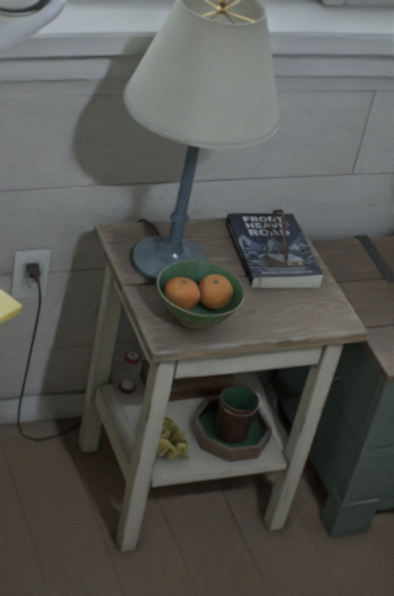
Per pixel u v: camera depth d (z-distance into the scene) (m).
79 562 2.467
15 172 2.338
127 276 2.296
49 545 2.488
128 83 2.153
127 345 2.708
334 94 2.463
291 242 2.421
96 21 2.184
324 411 2.625
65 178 2.384
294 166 2.546
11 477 2.611
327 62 2.386
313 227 2.666
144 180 2.447
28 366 2.536
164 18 2.236
